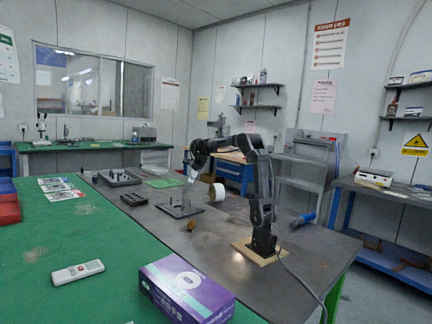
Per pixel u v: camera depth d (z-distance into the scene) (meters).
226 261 0.791
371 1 2.376
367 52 2.398
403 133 2.231
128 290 0.620
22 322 0.508
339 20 2.565
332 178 2.496
